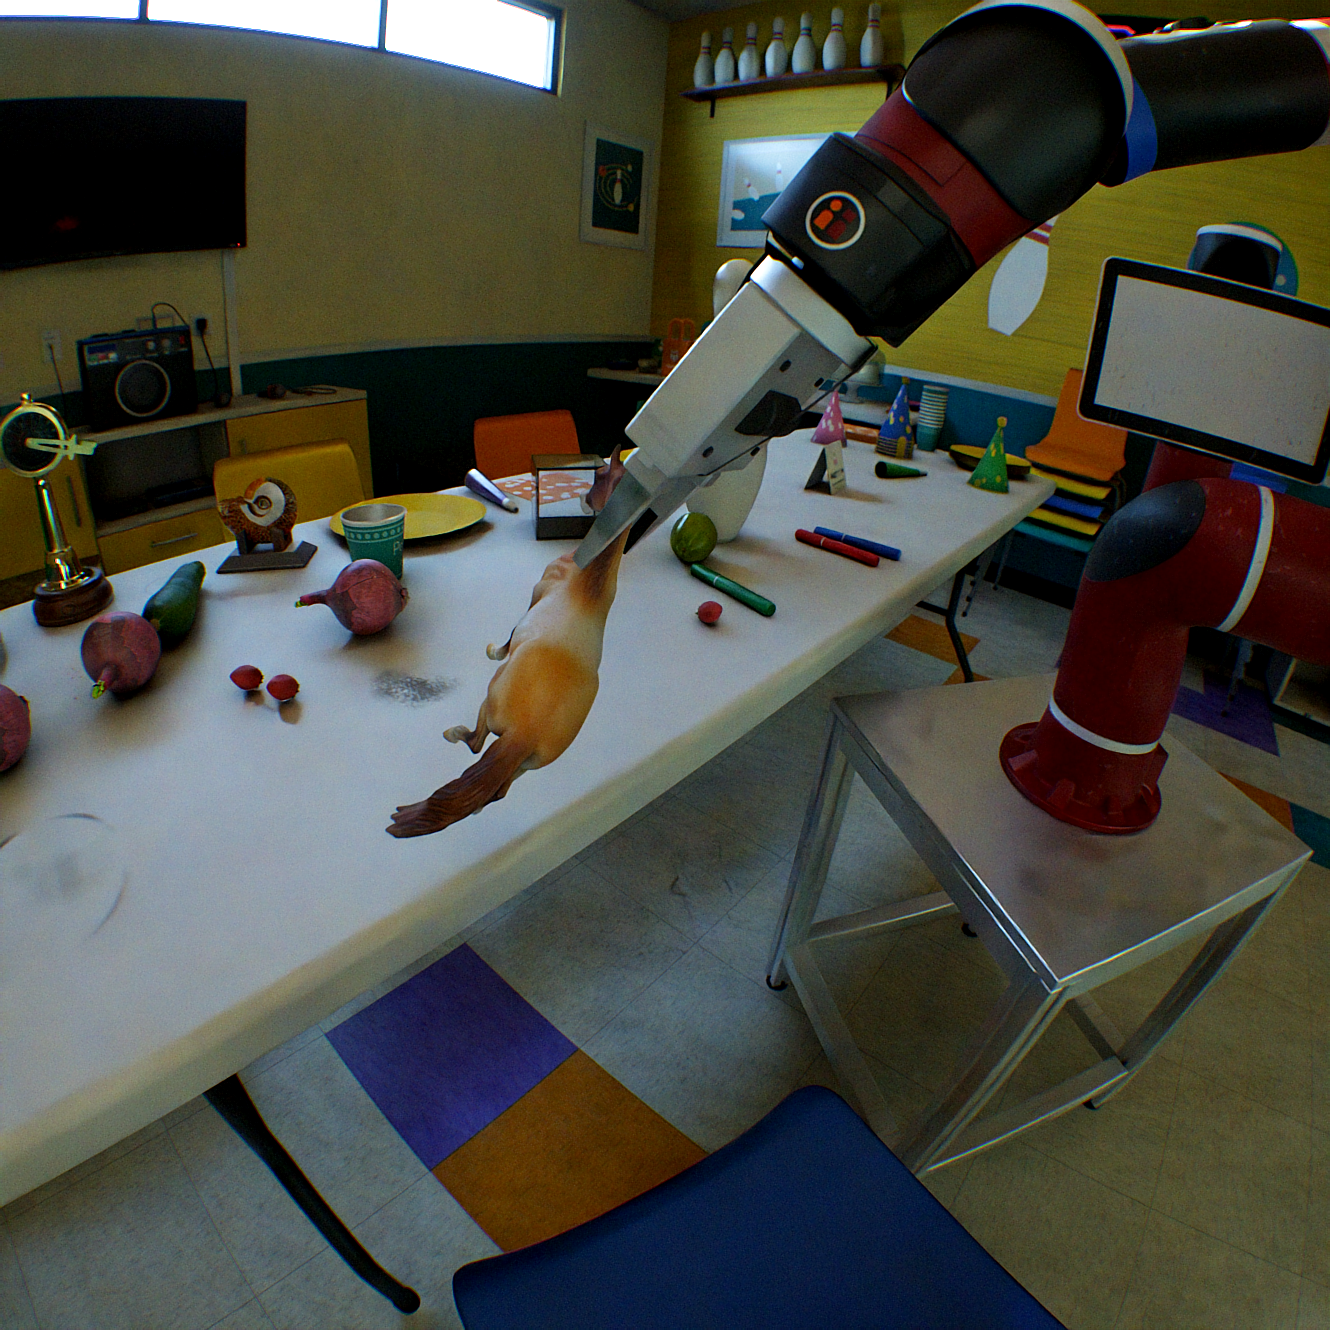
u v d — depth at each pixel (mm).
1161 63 257
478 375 3112
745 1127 863
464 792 305
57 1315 426
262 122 1866
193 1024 252
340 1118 804
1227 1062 879
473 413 3176
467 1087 886
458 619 662
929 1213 413
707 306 3580
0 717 357
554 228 3091
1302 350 419
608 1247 393
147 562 1849
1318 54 216
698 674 595
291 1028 289
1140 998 1036
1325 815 1503
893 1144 720
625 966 1126
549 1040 978
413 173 2421
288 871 350
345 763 446
